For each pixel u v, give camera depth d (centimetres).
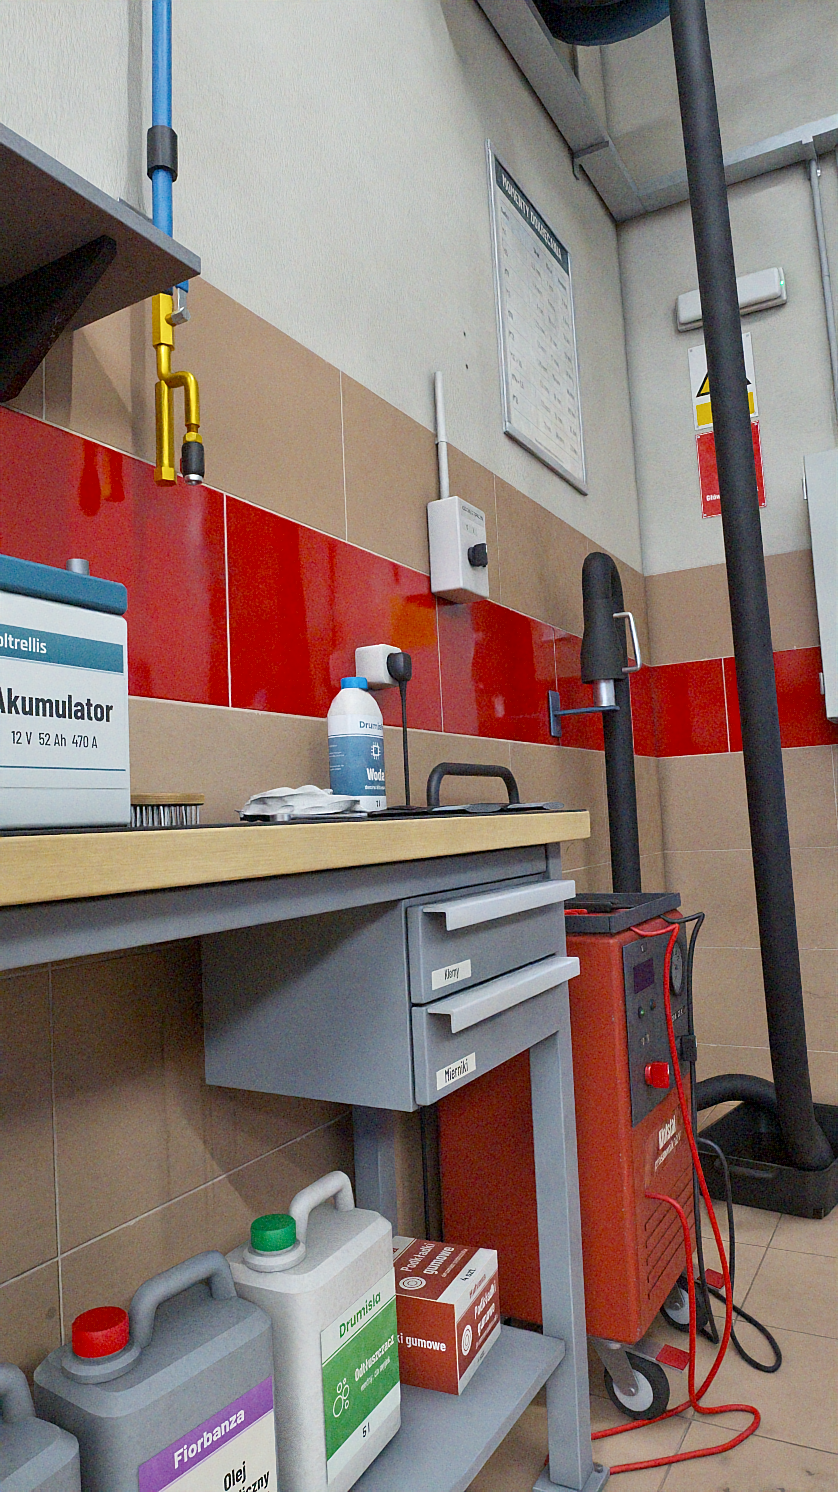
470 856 106.4
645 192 303.5
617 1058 134.3
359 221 168.3
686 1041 154.0
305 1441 88.6
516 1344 119.8
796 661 283.6
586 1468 120.1
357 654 154.6
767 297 287.4
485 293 215.4
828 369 283.0
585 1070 136.2
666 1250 143.0
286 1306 89.9
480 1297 117.3
